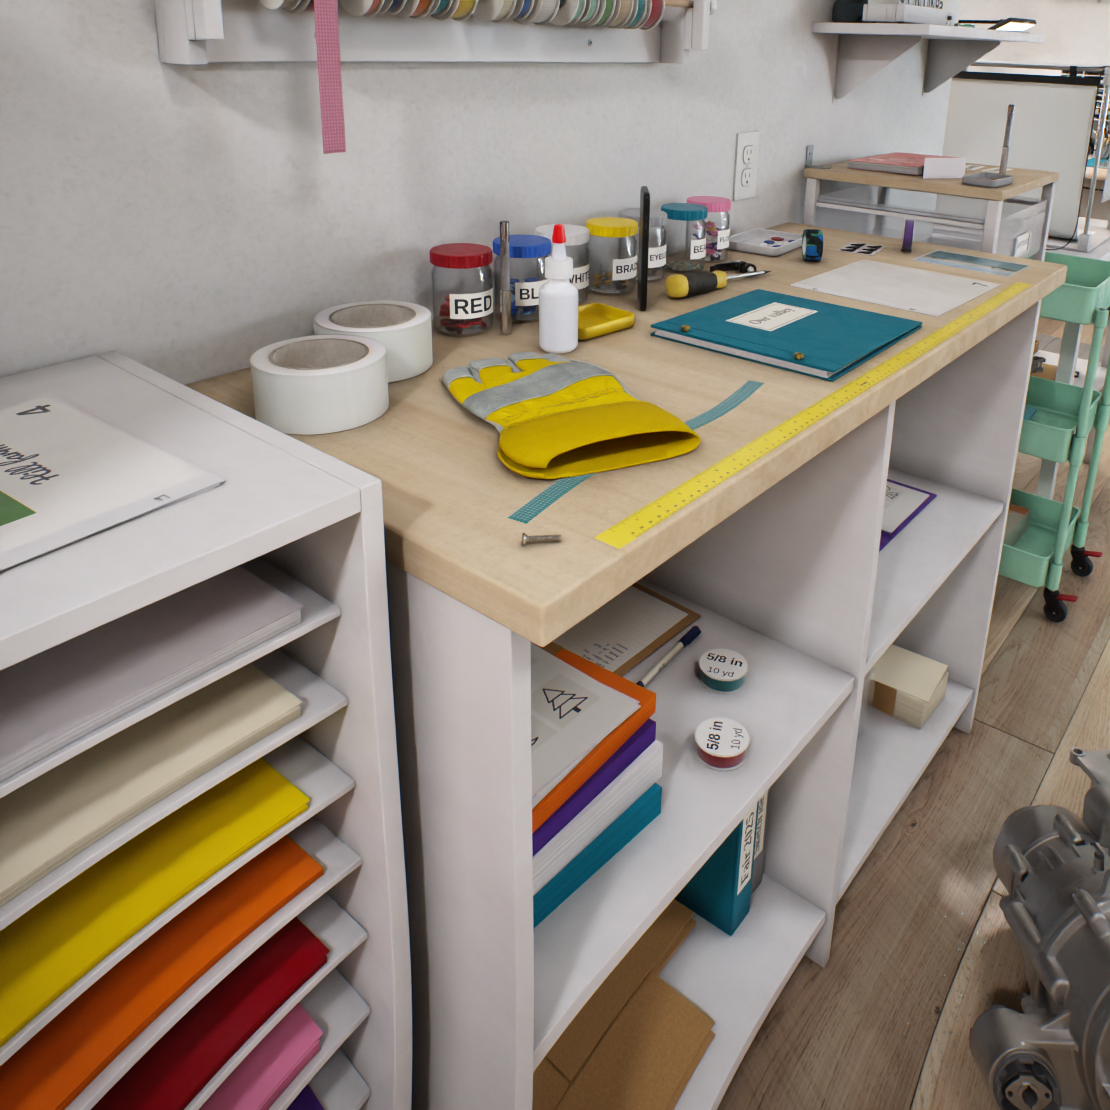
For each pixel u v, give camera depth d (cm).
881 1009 122.2
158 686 52.2
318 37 80.9
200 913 62.4
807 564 114.3
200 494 55.5
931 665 165.9
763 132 161.2
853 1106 112.5
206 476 57.2
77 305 77.1
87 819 52.0
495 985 67.3
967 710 171.1
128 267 79.9
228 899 63.3
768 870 129.3
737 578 121.7
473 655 60.0
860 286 128.6
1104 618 208.5
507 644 57.5
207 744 57.5
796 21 162.6
